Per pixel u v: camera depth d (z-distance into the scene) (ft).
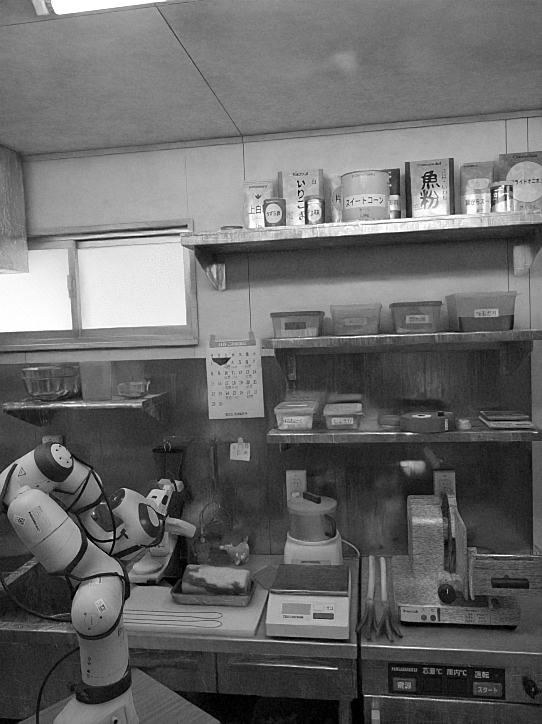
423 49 4.934
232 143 7.061
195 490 7.433
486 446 6.851
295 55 4.951
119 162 7.304
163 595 6.177
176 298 7.597
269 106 6.097
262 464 7.277
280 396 7.186
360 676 7.265
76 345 7.475
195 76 5.290
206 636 5.456
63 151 7.350
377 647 5.184
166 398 7.373
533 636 5.237
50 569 4.420
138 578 6.534
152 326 7.645
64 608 7.478
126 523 5.519
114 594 4.380
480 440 5.995
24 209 7.395
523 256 6.595
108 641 4.427
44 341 7.759
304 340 6.104
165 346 7.371
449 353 6.846
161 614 5.771
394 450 7.017
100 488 5.119
